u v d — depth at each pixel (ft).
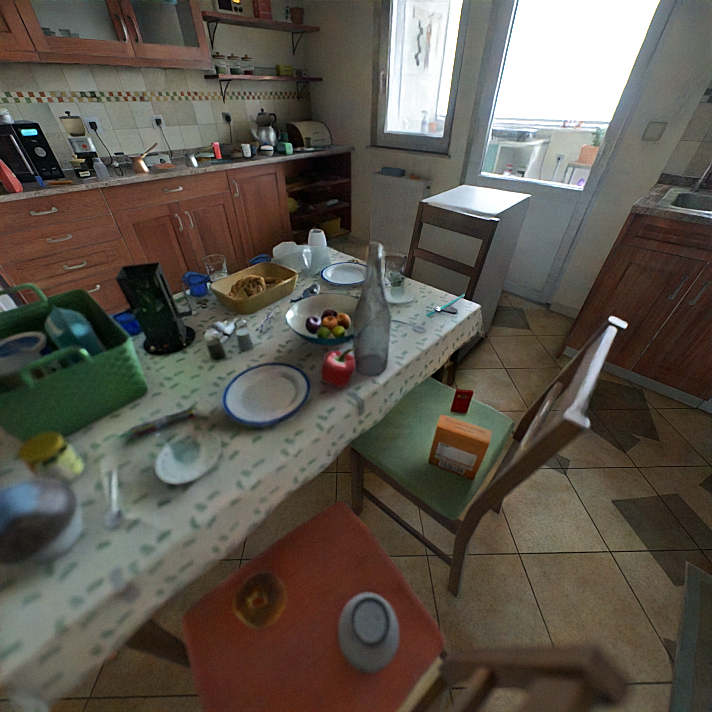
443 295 3.608
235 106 8.828
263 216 8.834
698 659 3.078
